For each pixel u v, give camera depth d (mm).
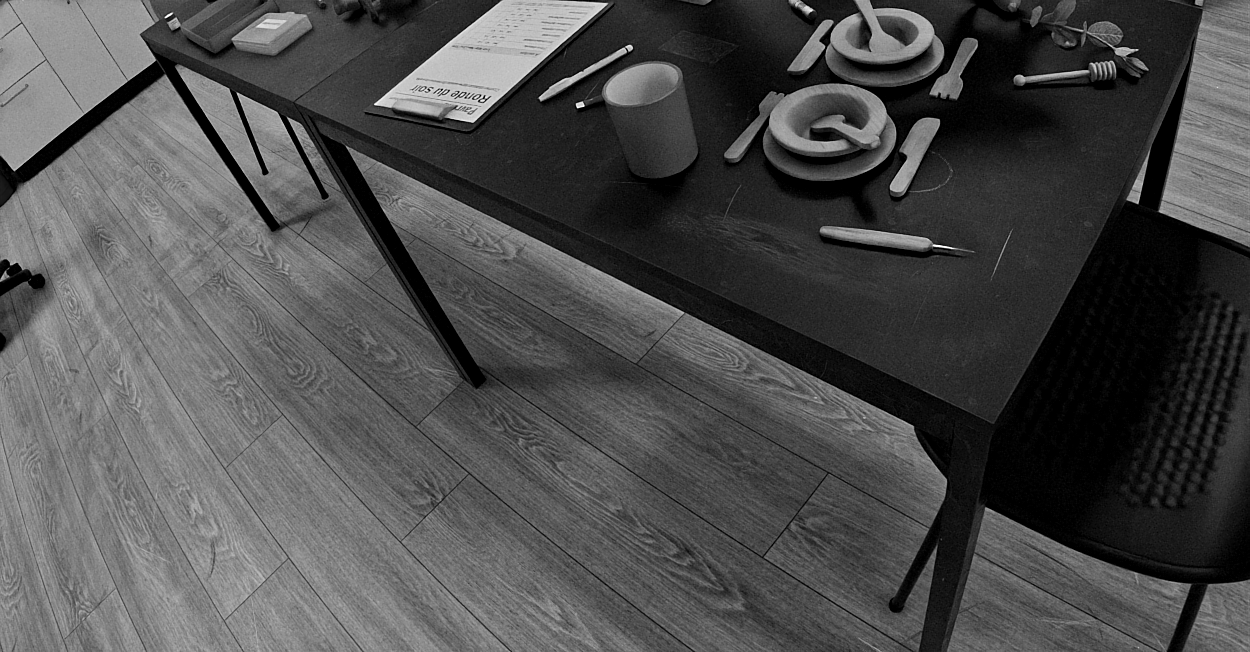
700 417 1483
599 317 1729
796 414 1432
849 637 1126
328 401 1766
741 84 876
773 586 1218
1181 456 711
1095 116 697
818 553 1236
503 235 2014
